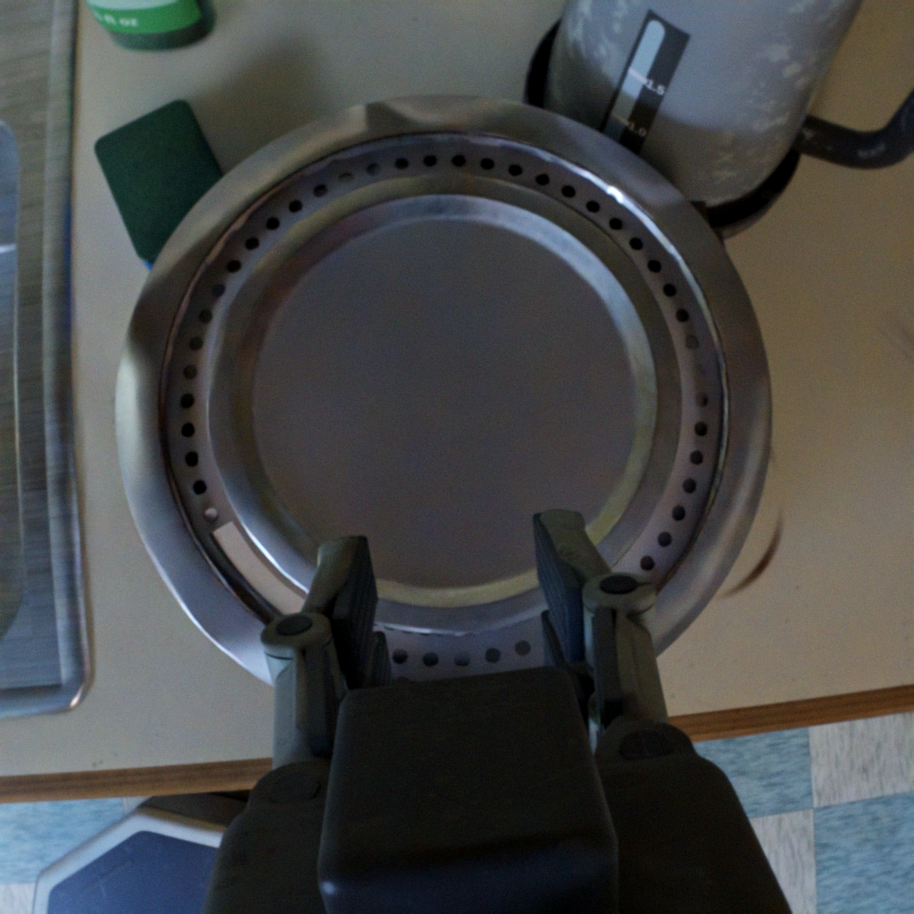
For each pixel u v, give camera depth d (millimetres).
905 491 482
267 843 115
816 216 485
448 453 363
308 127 357
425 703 105
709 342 368
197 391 362
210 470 361
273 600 363
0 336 640
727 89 348
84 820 1360
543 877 81
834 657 478
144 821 1109
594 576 184
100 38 478
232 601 351
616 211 369
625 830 109
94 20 478
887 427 483
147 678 468
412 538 362
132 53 478
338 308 364
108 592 469
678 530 365
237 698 469
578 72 396
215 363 354
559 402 365
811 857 1387
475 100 359
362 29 482
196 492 363
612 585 176
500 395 364
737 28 309
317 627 176
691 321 368
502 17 484
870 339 484
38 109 473
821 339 483
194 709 469
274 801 125
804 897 1385
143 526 351
